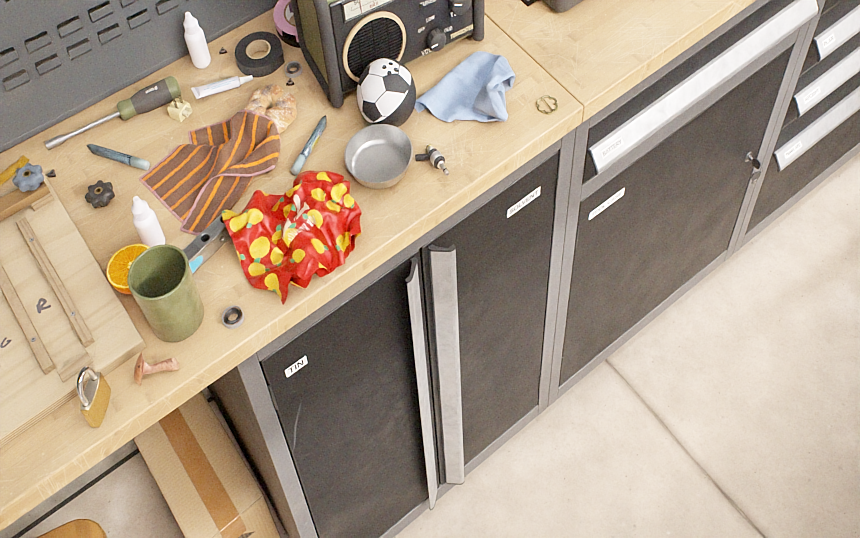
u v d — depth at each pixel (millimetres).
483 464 2104
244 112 1405
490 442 2004
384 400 1566
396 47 1410
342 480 1638
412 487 1865
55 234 1288
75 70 1407
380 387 1530
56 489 1117
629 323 2140
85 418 1113
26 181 1280
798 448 2089
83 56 1402
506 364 1816
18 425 1117
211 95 1463
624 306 2055
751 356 2230
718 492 2038
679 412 2154
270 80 1476
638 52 1464
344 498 1686
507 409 1957
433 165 1349
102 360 1163
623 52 1466
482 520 2028
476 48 1493
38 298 1225
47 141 1402
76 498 2117
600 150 1524
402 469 1782
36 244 1266
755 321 2287
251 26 1556
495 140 1372
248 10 1548
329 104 1437
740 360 2225
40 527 2083
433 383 1652
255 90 1464
